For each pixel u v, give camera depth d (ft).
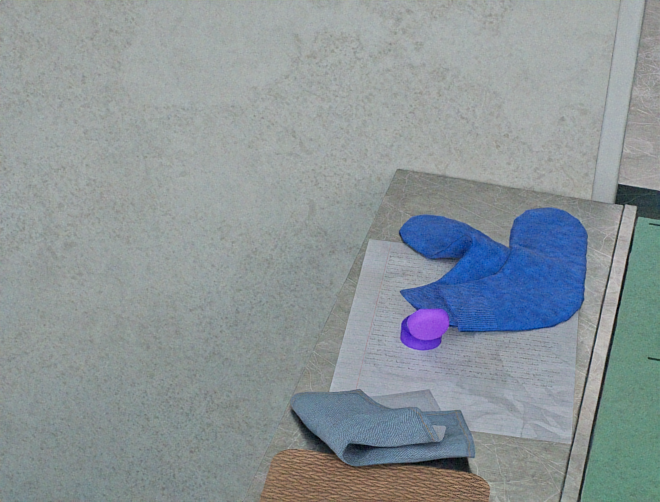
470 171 6.202
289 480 4.687
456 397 5.073
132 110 6.407
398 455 4.743
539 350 5.304
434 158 6.210
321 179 6.361
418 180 6.175
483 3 5.881
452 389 5.106
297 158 6.342
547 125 6.044
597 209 6.068
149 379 6.997
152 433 7.129
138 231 6.661
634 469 4.832
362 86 6.138
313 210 6.433
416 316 5.159
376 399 5.033
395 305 5.473
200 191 6.508
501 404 5.056
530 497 4.703
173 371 6.949
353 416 4.778
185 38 6.211
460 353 5.267
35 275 6.878
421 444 4.806
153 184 6.542
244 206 6.495
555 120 6.028
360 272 5.630
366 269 5.646
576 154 6.072
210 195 6.506
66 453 7.291
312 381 5.103
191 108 6.344
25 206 6.728
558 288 5.567
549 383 5.159
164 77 6.308
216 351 6.851
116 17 6.235
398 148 6.225
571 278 5.621
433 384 5.122
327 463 4.758
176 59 6.260
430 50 6.010
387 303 5.481
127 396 7.066
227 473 7.139
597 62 5.888
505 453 4.862
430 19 5.954
